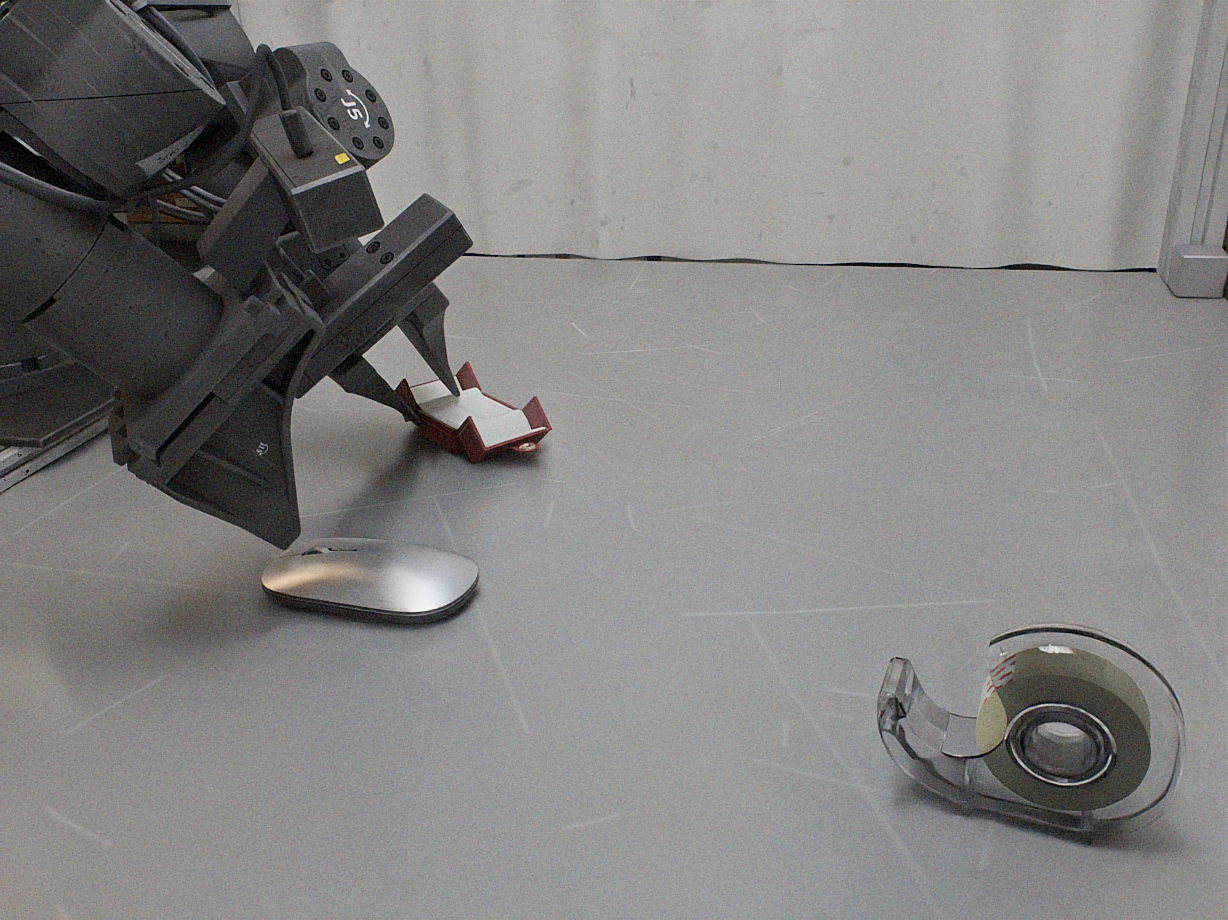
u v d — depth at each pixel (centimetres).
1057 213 107.3
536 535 63.1
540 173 117.1
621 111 112.0
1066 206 106.6
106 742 47.9
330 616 56.2
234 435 51.7
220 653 53.6
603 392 82.9
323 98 59.5
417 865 40.8
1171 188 102.1
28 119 41.8
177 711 49.6
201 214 77.1
